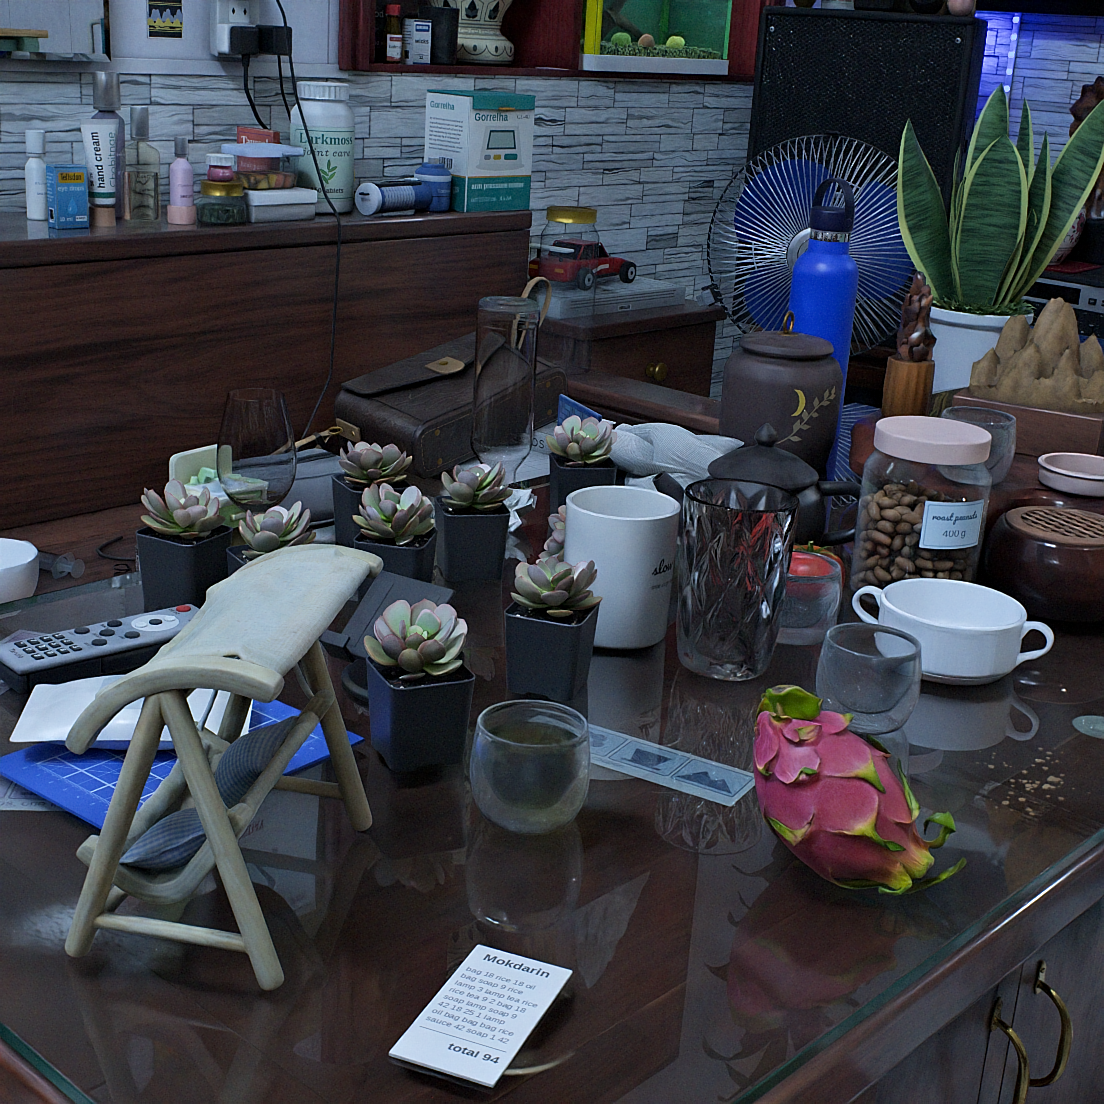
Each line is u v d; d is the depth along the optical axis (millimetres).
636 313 2519
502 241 2335
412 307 2237
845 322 1747
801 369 1612
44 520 1888
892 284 2395
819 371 1618
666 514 1131
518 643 1057
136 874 744
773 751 833
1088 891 932
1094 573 1239
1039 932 889
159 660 700
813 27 2819
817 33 2818
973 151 2270
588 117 2730
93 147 1887
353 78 2337
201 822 707
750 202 2372
